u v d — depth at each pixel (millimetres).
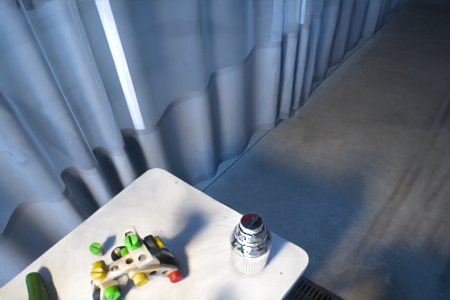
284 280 832
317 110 2363
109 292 718
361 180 1932
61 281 844
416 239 1654
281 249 892
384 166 1995
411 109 2342
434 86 2522
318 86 2552
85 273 859
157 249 732
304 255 876
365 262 1588
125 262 750
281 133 2219
